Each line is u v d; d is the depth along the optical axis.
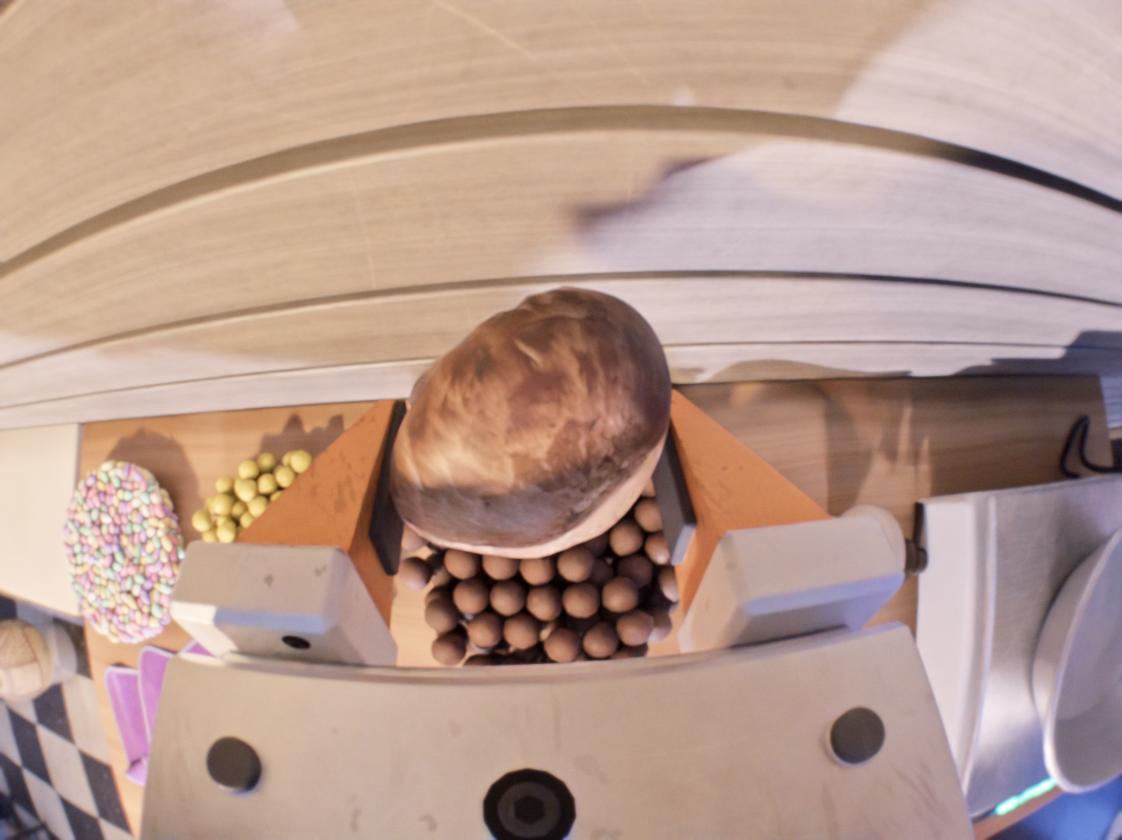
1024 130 0.077
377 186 0.112
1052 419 0.334
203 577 0.055
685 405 0.092
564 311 0.065
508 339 0.062
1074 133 0.071
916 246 0.141
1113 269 0.129
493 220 0.132
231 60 0.065
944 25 0.058
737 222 0.135
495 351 0.062
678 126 0.100
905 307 0.192
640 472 0.078
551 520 0.068
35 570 0.341
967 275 0.157
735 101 0.088
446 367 0.063
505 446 0.061
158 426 0.360
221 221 0.114
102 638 0.328
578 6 0.066
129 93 0.063
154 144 0.079
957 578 0.260
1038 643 0.214
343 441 0.082
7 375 0.192
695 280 0.175
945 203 0.114
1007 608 0.226
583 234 0.142
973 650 0.239
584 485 0.068
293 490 0.072
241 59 0.066
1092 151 0.074
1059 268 0.139
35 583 0.338
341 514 0.069
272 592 0.055
